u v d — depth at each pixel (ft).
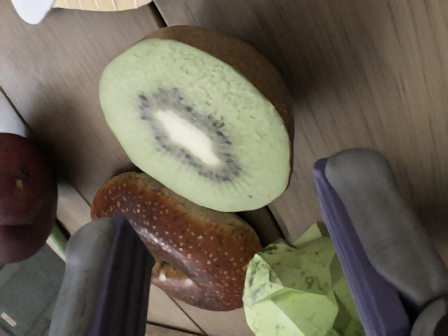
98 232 0.232
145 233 0.559
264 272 0.400
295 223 0.552
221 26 0.391
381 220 0.177
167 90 0.317
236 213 0.597
